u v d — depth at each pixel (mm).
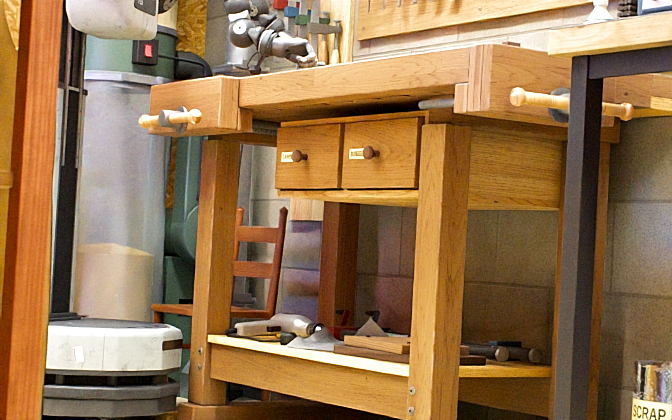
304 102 3273
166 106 3675
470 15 3720
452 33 3809
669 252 3118
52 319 3727
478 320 3644
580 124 2461
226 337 3636
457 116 2935
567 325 2456
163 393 3659
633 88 2968
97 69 4378
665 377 2375
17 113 1785
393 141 3069
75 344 3519
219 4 4902
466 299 3690
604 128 3155
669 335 3103
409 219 3917
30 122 1768
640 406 2408
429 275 2930
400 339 3288
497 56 2690
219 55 4880
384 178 3088
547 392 3211
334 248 3930
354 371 3167
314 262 4302
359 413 3959
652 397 2388
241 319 4469
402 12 3973
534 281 3477
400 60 2922
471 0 3721
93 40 4384
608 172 3162
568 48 2453
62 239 3787
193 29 4945
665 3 2459
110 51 4376
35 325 1772
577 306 2448
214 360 3697
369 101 3172
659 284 3137
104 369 3538
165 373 3677
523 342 3496
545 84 2754
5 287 1782
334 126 3264
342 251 3931
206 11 4972
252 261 4608
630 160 3234
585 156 2456
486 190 3082
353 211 3950
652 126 3184
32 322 1770
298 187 3377
